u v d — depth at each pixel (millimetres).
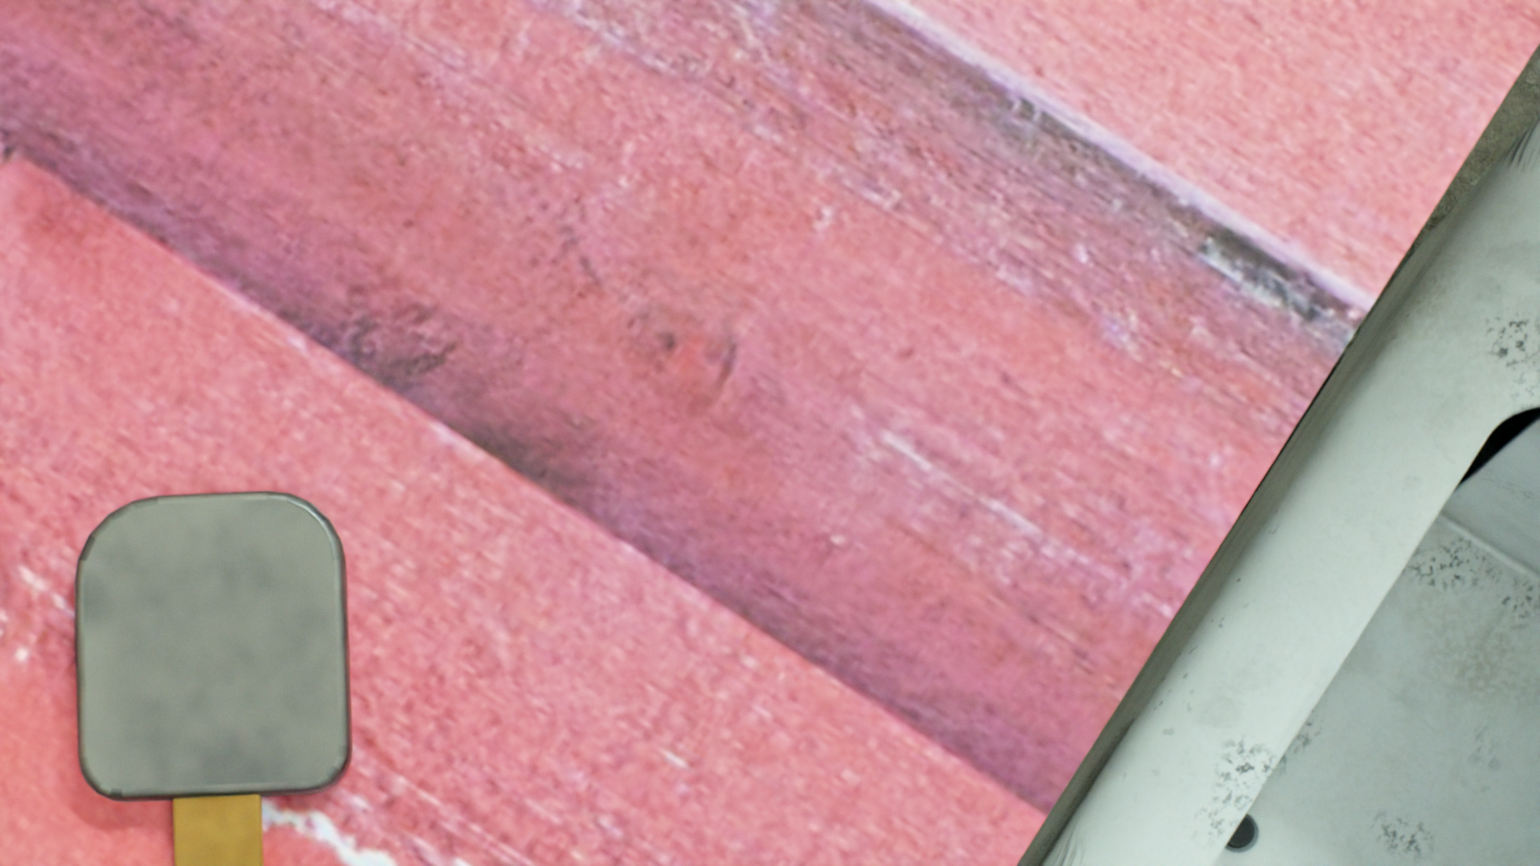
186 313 430
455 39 434
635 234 431
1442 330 858
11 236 431
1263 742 842
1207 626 859
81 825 423
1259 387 429
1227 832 840
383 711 425
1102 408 429
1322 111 433
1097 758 916
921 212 432
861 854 423
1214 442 428
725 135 433
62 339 429
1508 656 1006
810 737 424
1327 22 434
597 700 425
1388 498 849
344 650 421
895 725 425
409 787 424
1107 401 429
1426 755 1003
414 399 429
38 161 432
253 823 419
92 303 430
